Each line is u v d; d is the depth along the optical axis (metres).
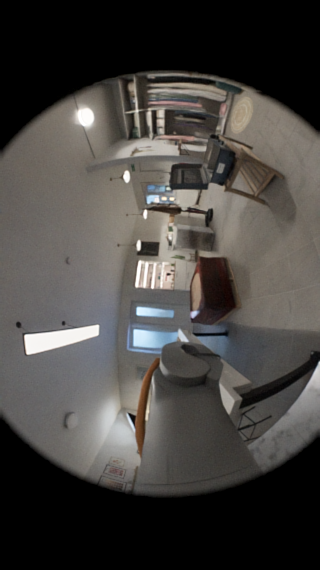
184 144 1.278
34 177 0.385
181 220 2.954
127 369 3.410
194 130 1.302
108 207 2.312
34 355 0.681
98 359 2.273
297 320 0.537
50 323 1.080
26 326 0.671
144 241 4.340
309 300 0.451
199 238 2.574
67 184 0.945
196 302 1.873
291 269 0.643
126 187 2.954
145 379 0.097
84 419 1.021
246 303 1.290
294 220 0.534
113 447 0.948
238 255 1.535
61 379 1.001
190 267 3.751
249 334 1.129
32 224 0.661
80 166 0.985
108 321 2.981
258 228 1.045
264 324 0.919
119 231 3.223
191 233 2.510
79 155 0.818
